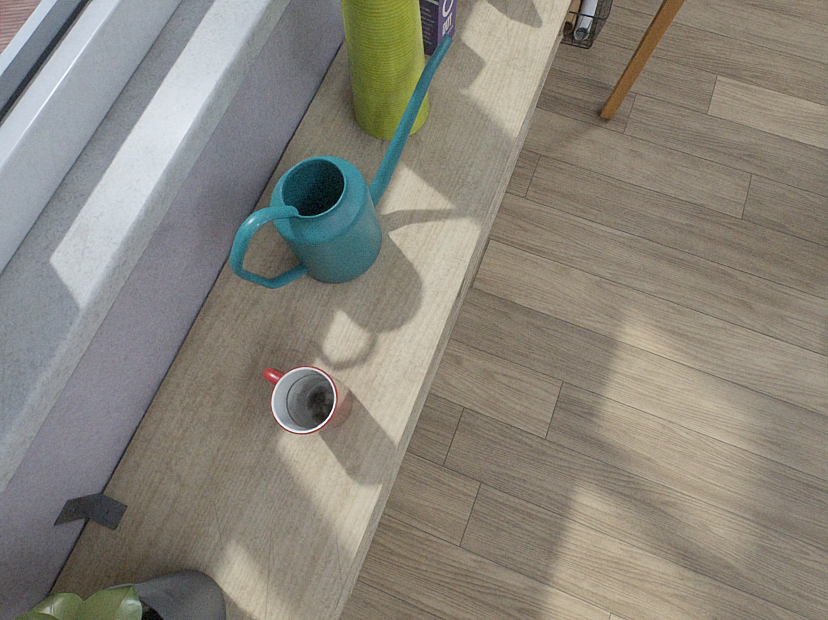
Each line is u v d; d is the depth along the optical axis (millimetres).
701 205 1453
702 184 1473
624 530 1210
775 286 1378
